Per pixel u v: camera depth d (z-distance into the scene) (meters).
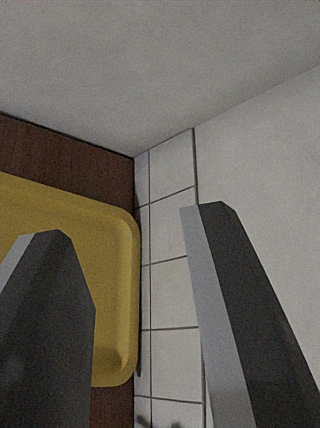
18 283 0.053
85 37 0.430
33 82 0.507
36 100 0.547
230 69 0.485
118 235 0.645
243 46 0.443
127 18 0.404
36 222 0.557
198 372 0.509
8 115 0.581
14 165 0.560
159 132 0.638
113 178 0.676
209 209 0.063
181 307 0.557
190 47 0.448
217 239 0.054
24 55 0.455
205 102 0.557
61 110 0.574
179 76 0.501
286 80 0.501
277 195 0.483
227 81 0.509
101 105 0.564
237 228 0.057
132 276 0.624
